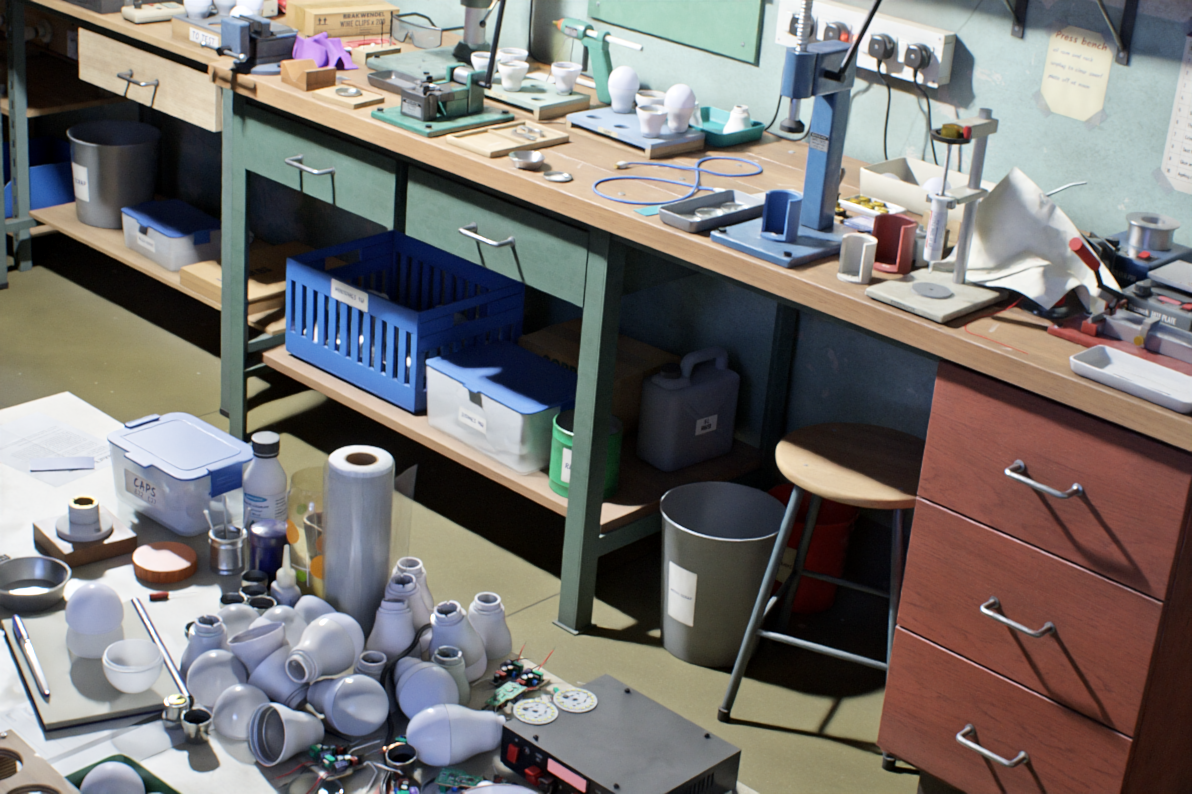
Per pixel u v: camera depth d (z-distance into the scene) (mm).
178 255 4562
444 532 3865
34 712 1821
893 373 3657
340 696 1804
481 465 3705
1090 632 2758
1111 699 2759
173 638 1966
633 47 3718
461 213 3482
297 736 1763
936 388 2844
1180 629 2740
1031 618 2823
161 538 2157
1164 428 2577
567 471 3576
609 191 3274
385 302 3844
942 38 3357
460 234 3497
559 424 3635
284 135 3783
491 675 1951
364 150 3627
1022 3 3276
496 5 4153
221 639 1894
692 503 3545
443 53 3981
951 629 2930
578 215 3241
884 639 3612
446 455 3770
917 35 3391
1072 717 2813
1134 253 3013
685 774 1733
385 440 4237
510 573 3732
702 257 3073
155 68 4150
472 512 3955
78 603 1884
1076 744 2819
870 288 2883
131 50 4197
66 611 1894
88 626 1882
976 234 3037
